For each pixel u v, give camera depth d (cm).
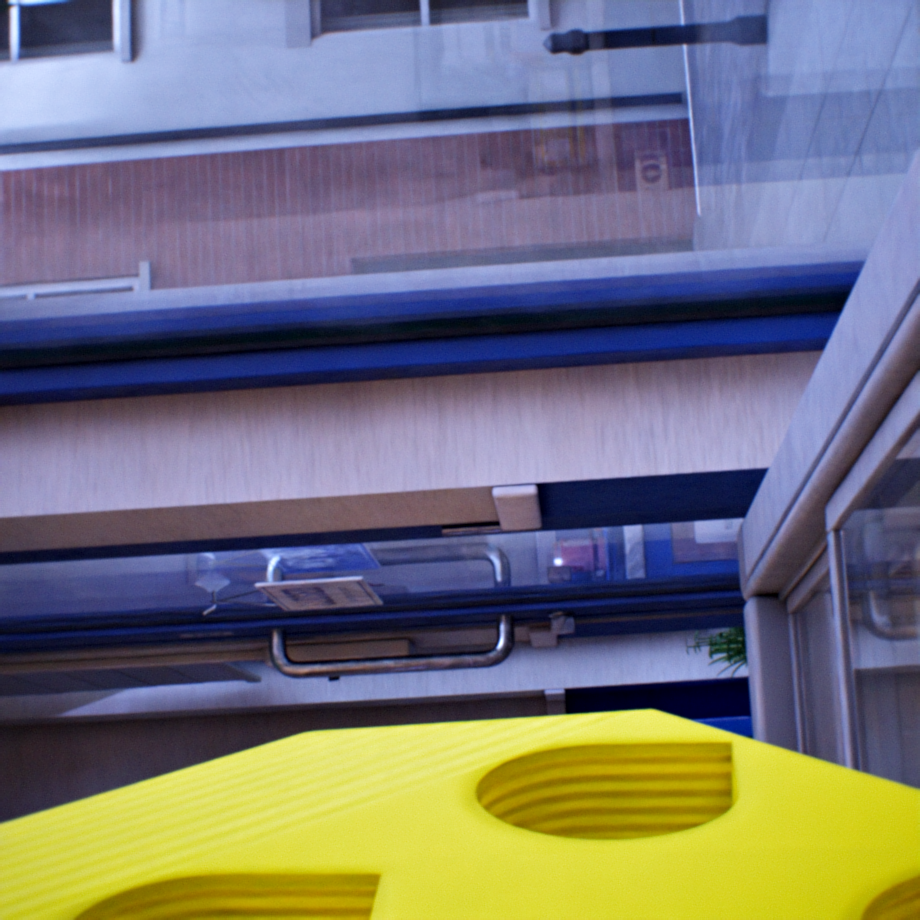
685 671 423.1
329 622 294.1
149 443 190.9
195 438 190.8
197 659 317.3
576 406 189.2
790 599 170.3
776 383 188.5
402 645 310.6
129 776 445.9
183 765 445.6
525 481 188.3
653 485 193.1
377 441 189.7
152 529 201.8
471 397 189.9
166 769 445.7
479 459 188.9
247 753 5.6
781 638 173.1
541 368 189.4
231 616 294.4
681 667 423.3
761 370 188.8
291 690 427.1
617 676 423.7
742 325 184.5
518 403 189.6
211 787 5.1
